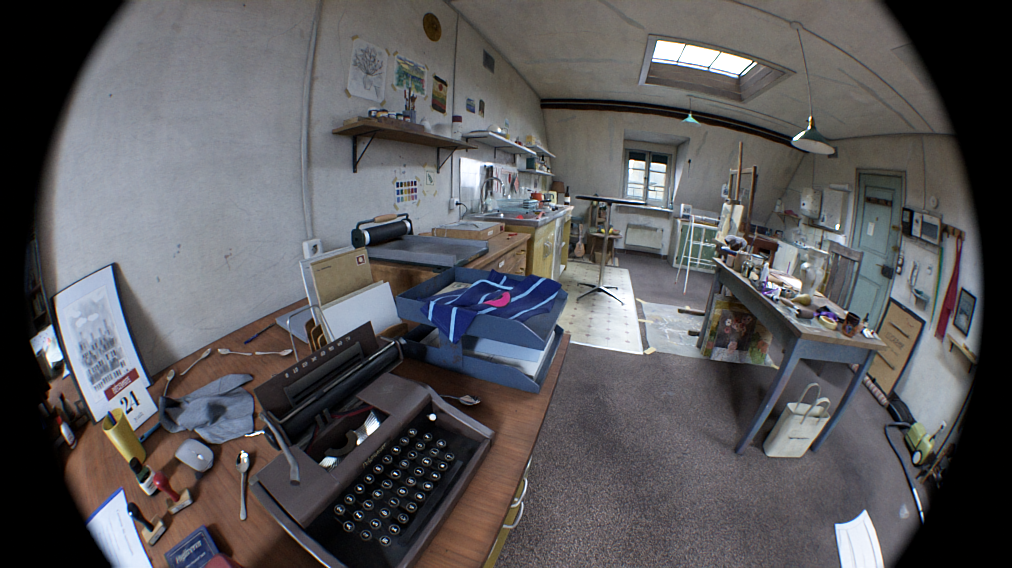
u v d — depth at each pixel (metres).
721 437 1.153
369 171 1.193
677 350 2.014
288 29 0.554
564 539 0.788
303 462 0.256
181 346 0.497
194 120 0.406
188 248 0.505
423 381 0.579
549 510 0.915
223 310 0.649
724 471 0.948
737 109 2.377
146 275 0.373
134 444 0.161
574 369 1.834
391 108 1.208
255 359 0.571
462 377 0.600
